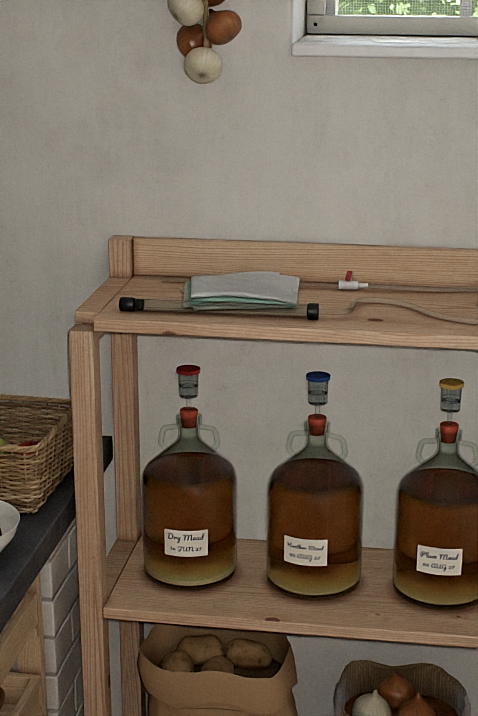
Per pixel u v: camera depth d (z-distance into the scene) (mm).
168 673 2372
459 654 2564
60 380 2520
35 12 2310
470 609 2283
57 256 2444
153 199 2381
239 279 2298
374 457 2466
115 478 2513
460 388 2216
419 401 2418
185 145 2342
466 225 2306
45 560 2116
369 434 2453
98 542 2249
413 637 2210
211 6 2205
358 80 2259
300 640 2609
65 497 2251
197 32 2206
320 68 2263
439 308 2190
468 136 2259
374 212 2325
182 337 2454
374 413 2439
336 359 2419
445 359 2386
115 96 2335
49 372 2518
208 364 2462
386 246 2320
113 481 2567
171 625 2539
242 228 2371
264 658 2482
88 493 2224
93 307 2191
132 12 2284
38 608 2298
